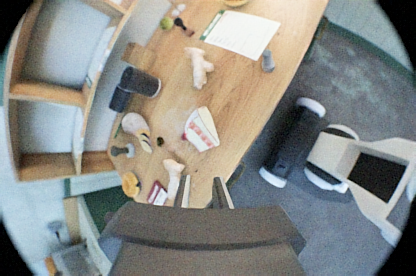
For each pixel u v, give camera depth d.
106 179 0.767
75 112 0.433
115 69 0.481
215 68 0.353
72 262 0.517
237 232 0.053
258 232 0.053
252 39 0.301
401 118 0.429
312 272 0.685
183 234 0.051
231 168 0.329
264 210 0.067
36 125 0.308
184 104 0.400
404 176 0.084
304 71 0.826
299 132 0.708
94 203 0.660
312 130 0.671
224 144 0.339
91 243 0.563
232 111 0.330
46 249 0.487
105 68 0.444
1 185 0.211
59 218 0.549
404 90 0.394
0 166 0.204
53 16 0.186
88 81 0.359
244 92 0.316
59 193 0.509
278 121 0.935
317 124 0.671
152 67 0.482
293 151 0.724
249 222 0.059
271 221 0.059
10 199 0.253
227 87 0.337
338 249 0.618
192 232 0.053
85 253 0.642
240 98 0.321
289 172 0.734
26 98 0.181
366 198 0.139
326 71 0.742
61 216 0.560
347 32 0.564
